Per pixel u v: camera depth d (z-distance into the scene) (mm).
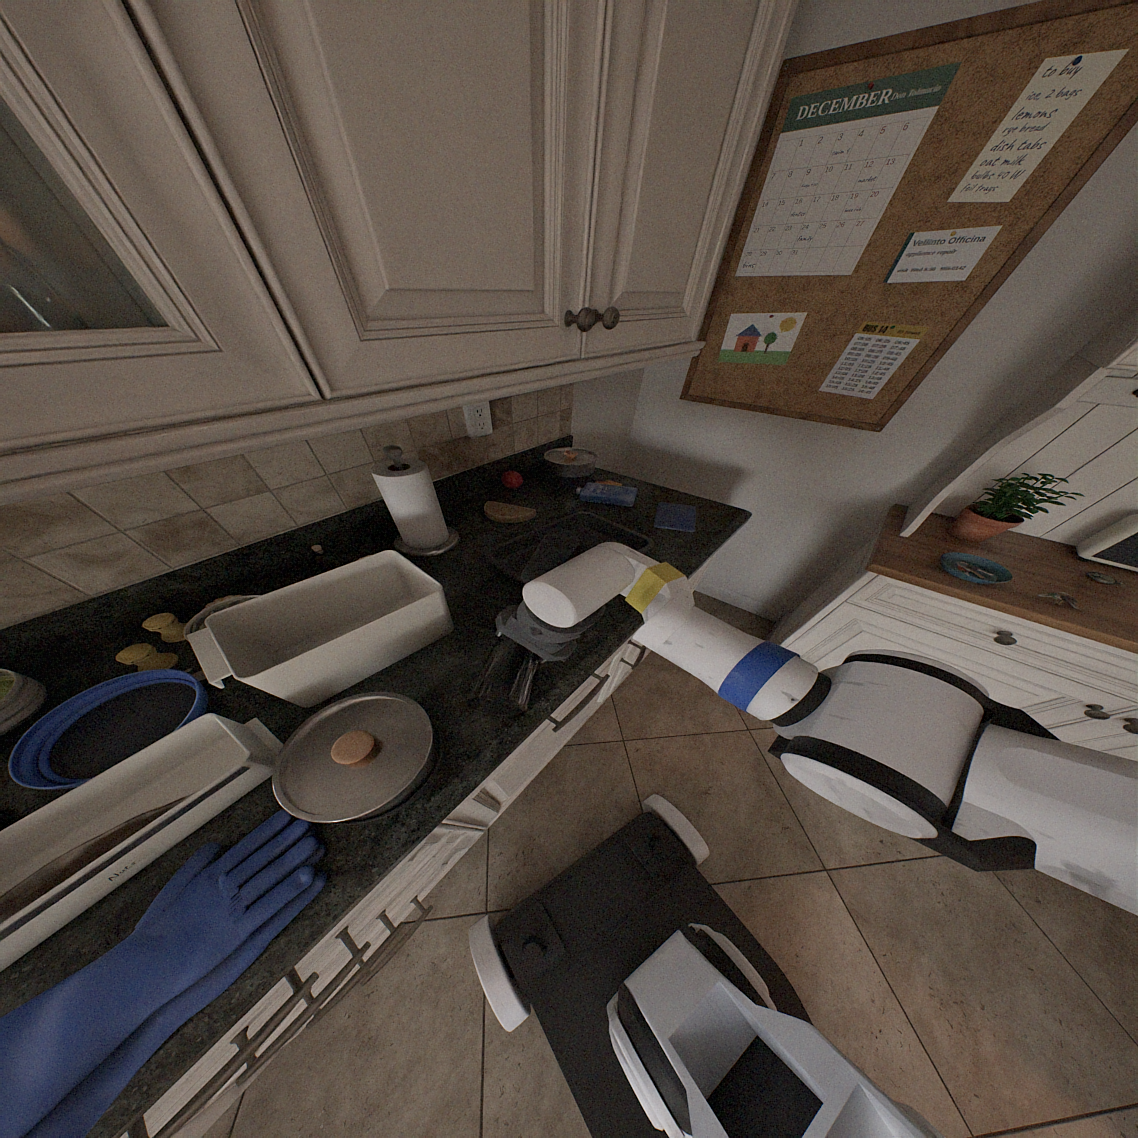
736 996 400
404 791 379
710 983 432
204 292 257
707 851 926
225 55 212
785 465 1269
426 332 382
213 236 247
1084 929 925
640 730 1315
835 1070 307
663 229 543
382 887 540
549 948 752
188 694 526
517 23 294
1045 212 689
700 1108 322
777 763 1233
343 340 334
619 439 1498
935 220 767
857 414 1055
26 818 351
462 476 955
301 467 667
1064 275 729
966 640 907
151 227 226
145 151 212
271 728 492
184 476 554
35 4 170
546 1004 717
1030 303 773
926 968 866
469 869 994
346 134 262
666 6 368
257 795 428
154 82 199
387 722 424
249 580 707
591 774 1193
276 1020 359
